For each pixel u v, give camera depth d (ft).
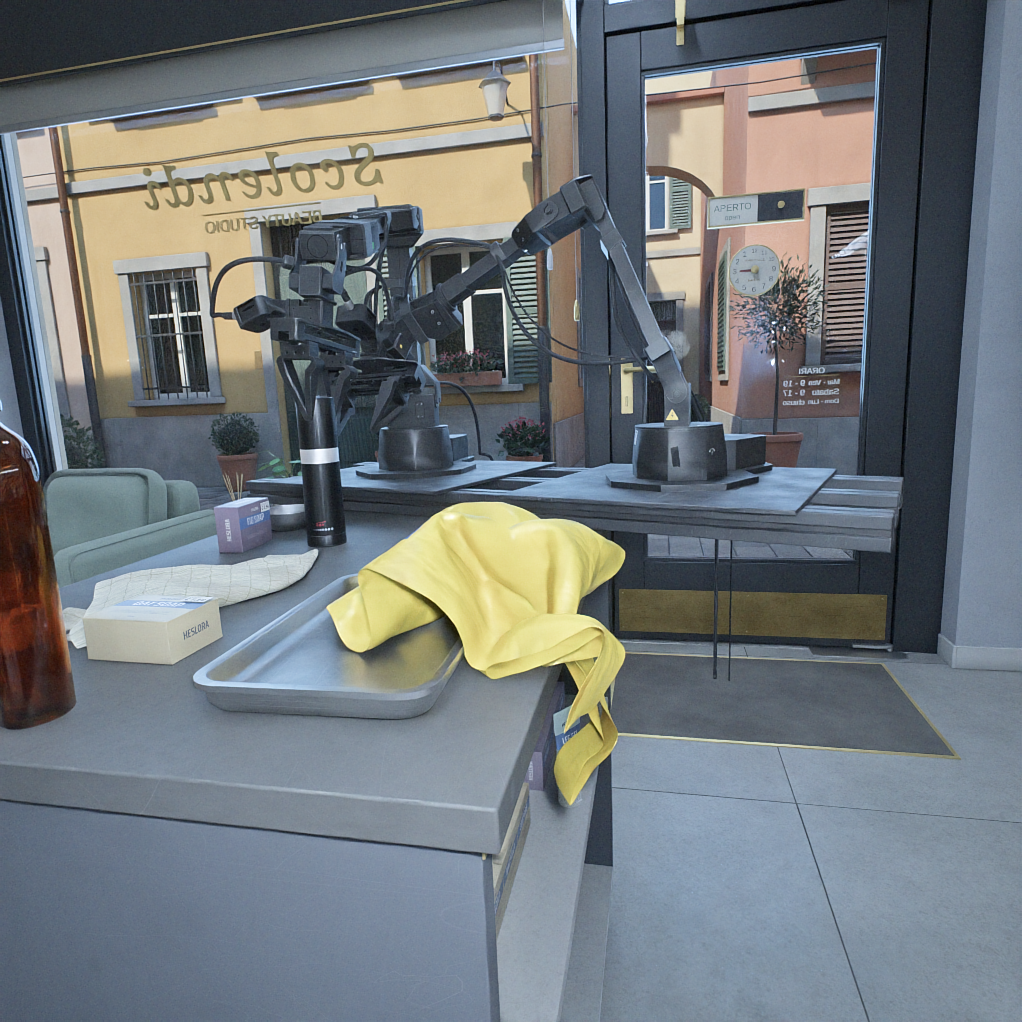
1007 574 7.200
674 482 2.977
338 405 2.859
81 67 8.467
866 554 7.884
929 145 6.993
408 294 3.460
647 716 6.649
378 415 3.069
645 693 7.146
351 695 1.257
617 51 7.500
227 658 1.449
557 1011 1.971
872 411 7.599
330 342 2.733
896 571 7.842
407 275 3.336
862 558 7.901
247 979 1.219
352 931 1.149
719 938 3.979
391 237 3.733
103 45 8.361
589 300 7.991
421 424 3.960
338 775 1.110
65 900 1.281
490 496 3.183
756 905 4.217
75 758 1.199
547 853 2.642
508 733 1.223
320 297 2.666
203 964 1.235
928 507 7.607
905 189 7.150
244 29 7.954
